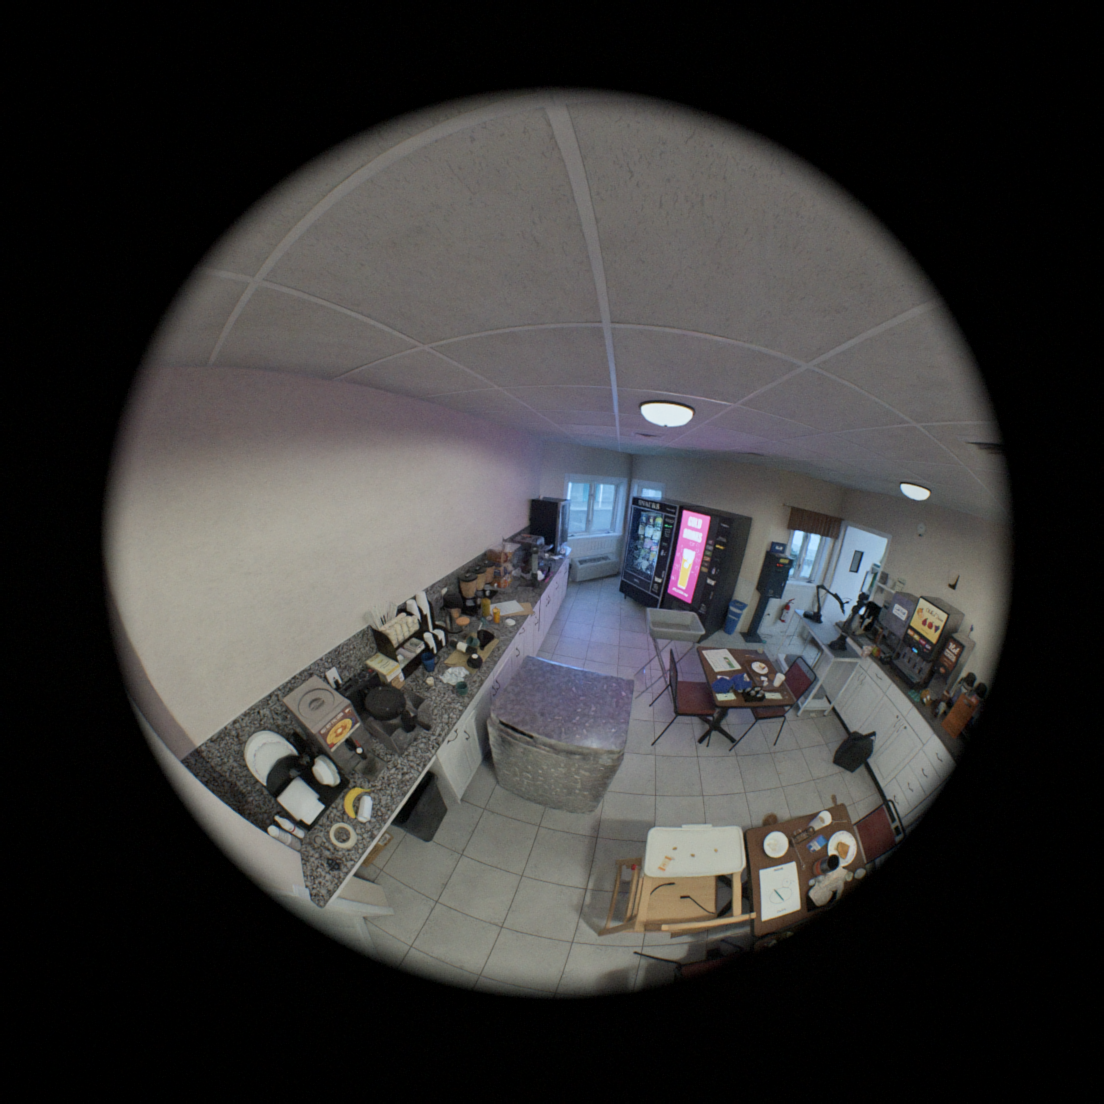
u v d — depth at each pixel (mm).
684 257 264
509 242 275
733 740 1729
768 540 3154
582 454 4625
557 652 3149
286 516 764
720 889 509
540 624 2921
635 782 1510
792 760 1340
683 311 440
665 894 444
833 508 2729
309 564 905
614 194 156
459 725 1239
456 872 731
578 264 338
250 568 605
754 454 2213
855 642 1648
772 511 3056
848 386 429
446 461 1886
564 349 774
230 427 429
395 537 1486
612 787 1481
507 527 3276
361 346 598
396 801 648
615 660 3044
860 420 582
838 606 2855
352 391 957
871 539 2448
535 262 336
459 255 296
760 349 485
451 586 2163
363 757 712
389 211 142
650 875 492
